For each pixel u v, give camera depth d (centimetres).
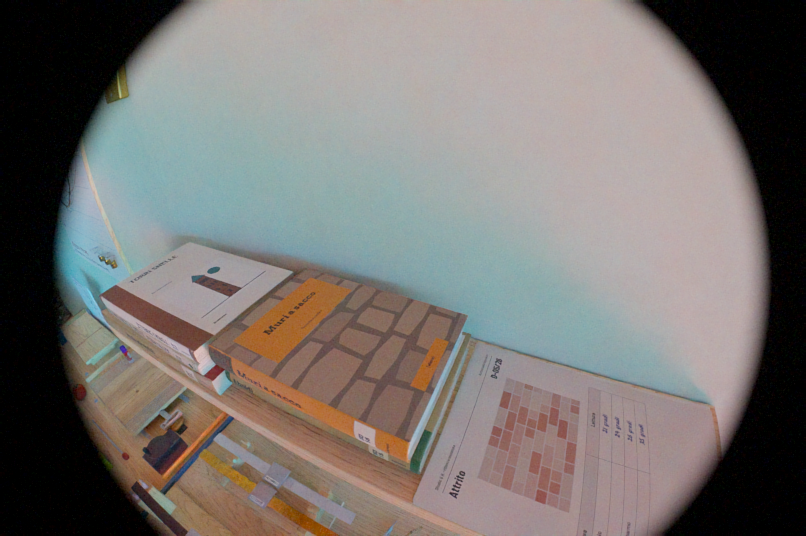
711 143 20.9
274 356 31.1
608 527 23.0
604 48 21.0
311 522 62.8
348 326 34.8
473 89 26.7
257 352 31.5
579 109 24.1
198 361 32.3
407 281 42.0
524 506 25.1
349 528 65.9
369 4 25.9
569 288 33.0
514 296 36.4
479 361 38.7
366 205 38.1
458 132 29.2
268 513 66.5
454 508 25.2
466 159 30.3
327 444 30.1
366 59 28.8
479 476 27.5
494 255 34.6
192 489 70.0
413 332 34.0
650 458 27.7
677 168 23.1
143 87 43.3
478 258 35.6
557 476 27.1
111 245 80.6
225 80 36.5
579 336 35.5
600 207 27.5
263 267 45.1
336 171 37.3
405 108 30.0
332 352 31.7
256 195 45.3
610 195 26.6
